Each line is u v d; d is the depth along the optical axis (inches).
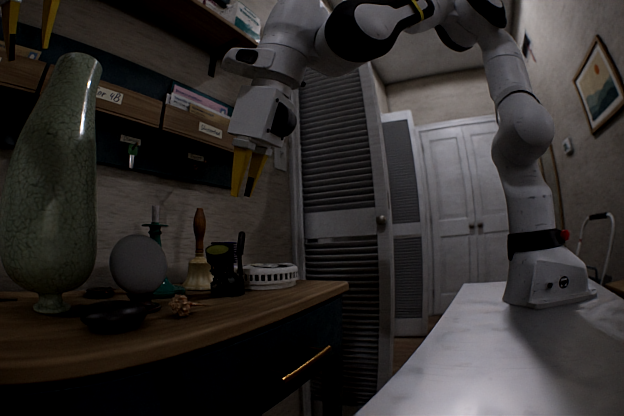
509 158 17.25
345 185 39.62
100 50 15.24
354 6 11.39
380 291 35.45
